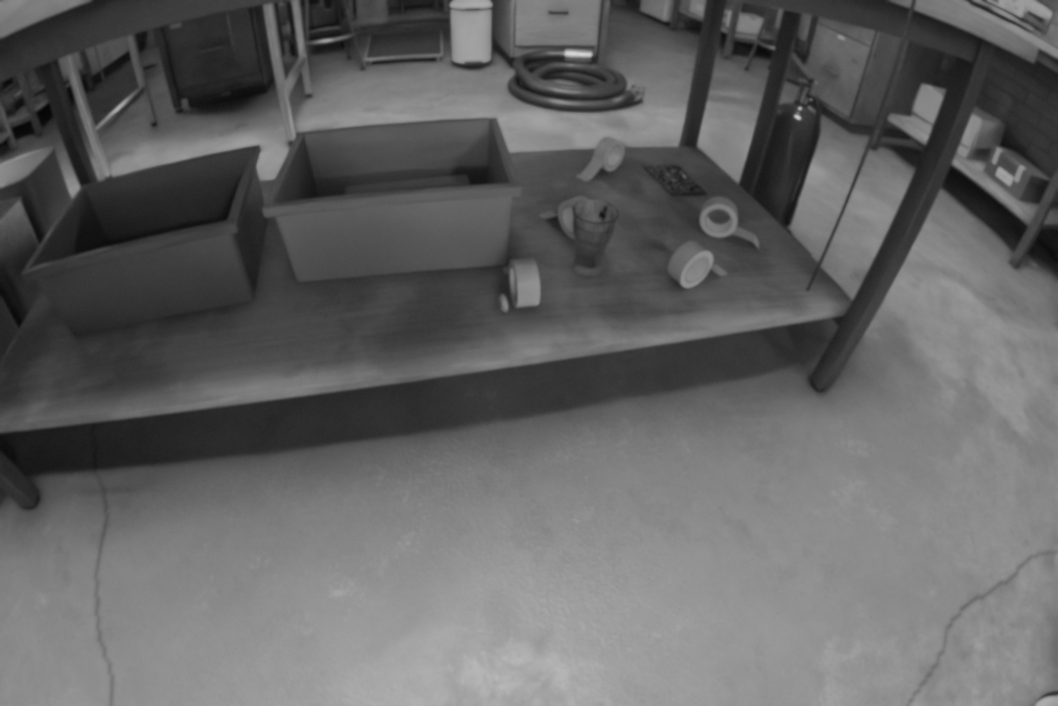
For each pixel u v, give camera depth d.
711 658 0.659
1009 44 0.447
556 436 0.946
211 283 0.822
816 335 1.162
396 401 0.992
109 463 0.841
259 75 2.243
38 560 0.674
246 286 0.850
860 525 0.804
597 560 0.776
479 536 0.802
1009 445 0.911
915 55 1.972
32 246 0.940
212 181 0.971
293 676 0.622
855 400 1.016
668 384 1.042
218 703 0.576
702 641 0.678
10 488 0.685
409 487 0.861
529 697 0.625
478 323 0.848
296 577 0.732
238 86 2.249
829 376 0.989
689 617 0.706
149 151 1.887
